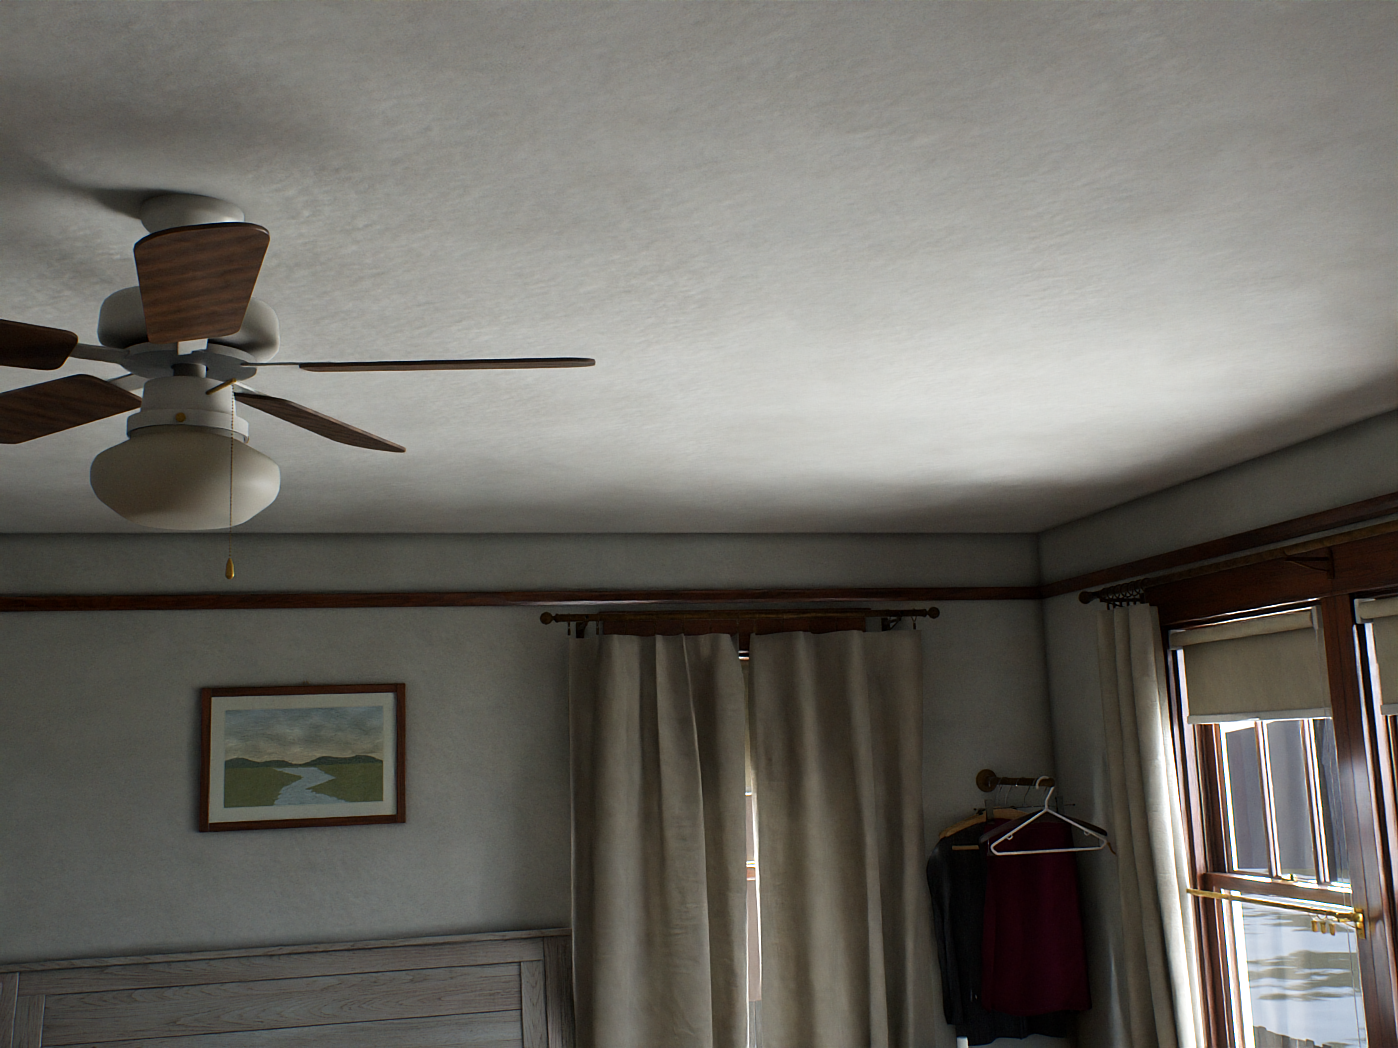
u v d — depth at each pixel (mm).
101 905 4234
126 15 1396
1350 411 3348
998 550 5099
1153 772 4045
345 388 2812
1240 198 1983
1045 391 3046
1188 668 4211
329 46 1470
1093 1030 4739
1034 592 5084
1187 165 1861
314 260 2093
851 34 1485
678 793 4519
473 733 4567
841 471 3852
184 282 1509
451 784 4525
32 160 1717
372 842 4441
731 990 4453
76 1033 4075
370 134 1680
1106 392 3075
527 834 4554
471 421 3126
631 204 1924
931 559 5033
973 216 2014
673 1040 4400
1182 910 4043
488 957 4399
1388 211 2054
